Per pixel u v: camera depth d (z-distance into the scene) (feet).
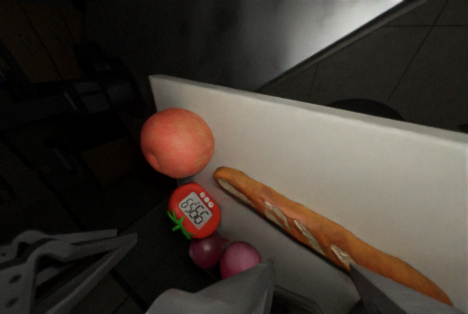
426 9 1.590
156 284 3.993
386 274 0.437
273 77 0.875
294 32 0.728
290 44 0.759
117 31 1.440
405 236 0.429
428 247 0.410
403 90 1.944
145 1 1.109
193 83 0.630
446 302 0.401
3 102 4.117
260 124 0.515
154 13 1.115
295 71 1.912
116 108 1.695
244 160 0.638
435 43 1.656
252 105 0.498
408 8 1.261
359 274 0.244
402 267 0.439
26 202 5.092
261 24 0.786
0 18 2.656
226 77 1.040
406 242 0.435
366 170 0.405
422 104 1.912
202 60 1.080
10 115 1.025
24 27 2.871
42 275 0.470
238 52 0.917
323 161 0.457
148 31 1.229
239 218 0.887
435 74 1.751
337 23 0.638
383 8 0.557
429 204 0.365
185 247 4.698
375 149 0.372
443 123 1.891
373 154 0.379
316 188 0.513
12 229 4.517
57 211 5.034
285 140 0.492
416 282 0.415
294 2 0.679
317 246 0.527
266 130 0.513
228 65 0.991
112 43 1.574
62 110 1.331
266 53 0.836
